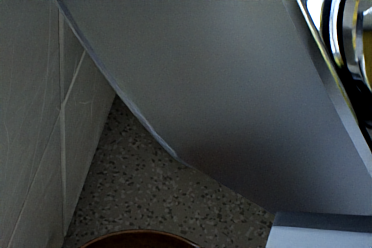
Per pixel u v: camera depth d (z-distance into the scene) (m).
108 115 0.629
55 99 0.421
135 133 0.622
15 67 0.329
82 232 0.582
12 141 0.357
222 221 0.590
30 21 0.332
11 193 0.381
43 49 0.367
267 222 0.591
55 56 0.394
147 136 0.621
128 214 0.590
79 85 0.476
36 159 0.415
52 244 0.531
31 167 0.408
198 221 0.589
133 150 0.615
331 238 0.077
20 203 0.405
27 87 0.357
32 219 0.447
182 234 0.584
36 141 0.404
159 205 0.594
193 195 0.599
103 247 0.508
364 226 0.073
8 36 0.307
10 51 0.316
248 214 0.593
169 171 0.608
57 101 0.427
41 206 0.462
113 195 0.596
